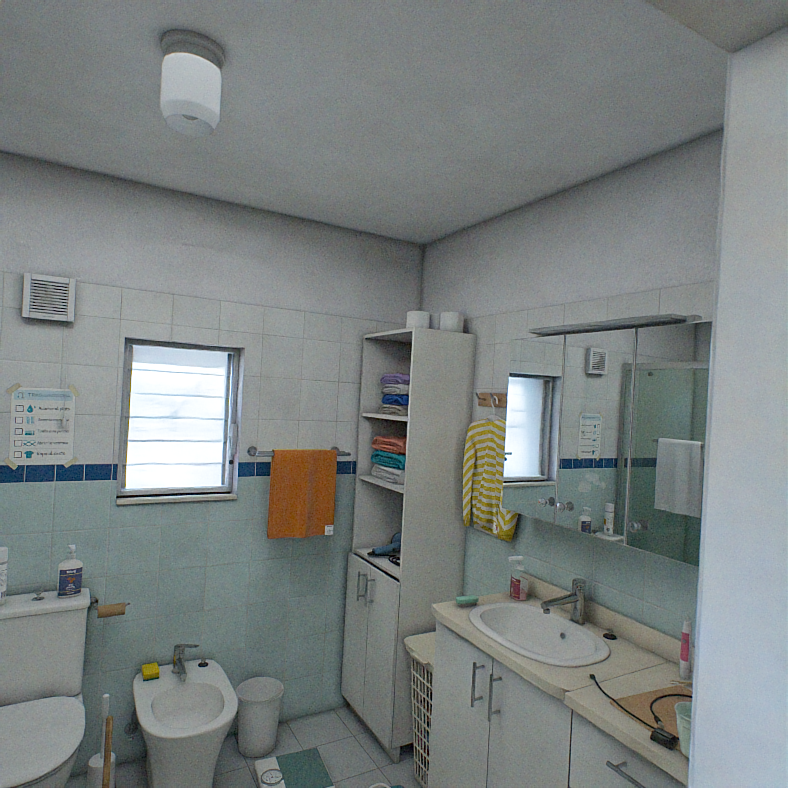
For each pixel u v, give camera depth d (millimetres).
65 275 2214
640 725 1328
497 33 1270
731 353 638
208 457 2627
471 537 2554
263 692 2605
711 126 1631
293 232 2674
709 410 666
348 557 2841
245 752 2439
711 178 1663
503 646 1712
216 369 2634
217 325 2502
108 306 2285
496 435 2332
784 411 588
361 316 2867
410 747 2566
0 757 1686
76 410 2238
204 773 2080
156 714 2185
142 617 2381
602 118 1616
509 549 2331
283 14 1246
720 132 1647
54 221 2191
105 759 1957
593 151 1826
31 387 2161
